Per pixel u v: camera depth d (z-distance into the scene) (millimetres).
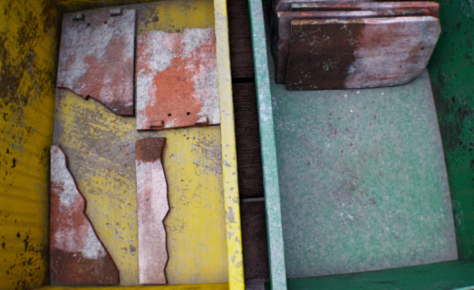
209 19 762
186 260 658
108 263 649
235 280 398
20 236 576
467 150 597
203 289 573
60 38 767
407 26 581
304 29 586
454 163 642
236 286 396
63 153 694
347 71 670
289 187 679
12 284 536
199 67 725
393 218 659
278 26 600
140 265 647
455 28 598
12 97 581
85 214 676
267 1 729
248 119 729
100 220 679
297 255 652
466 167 602
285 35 614
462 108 604
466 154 601
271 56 738
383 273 583
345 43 610
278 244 404
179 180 690
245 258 671
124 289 598
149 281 640
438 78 678
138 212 668
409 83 715
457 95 616
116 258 663
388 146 688
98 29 753
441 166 675
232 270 400
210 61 726
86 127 721
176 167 696
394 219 658
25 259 582
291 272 646
